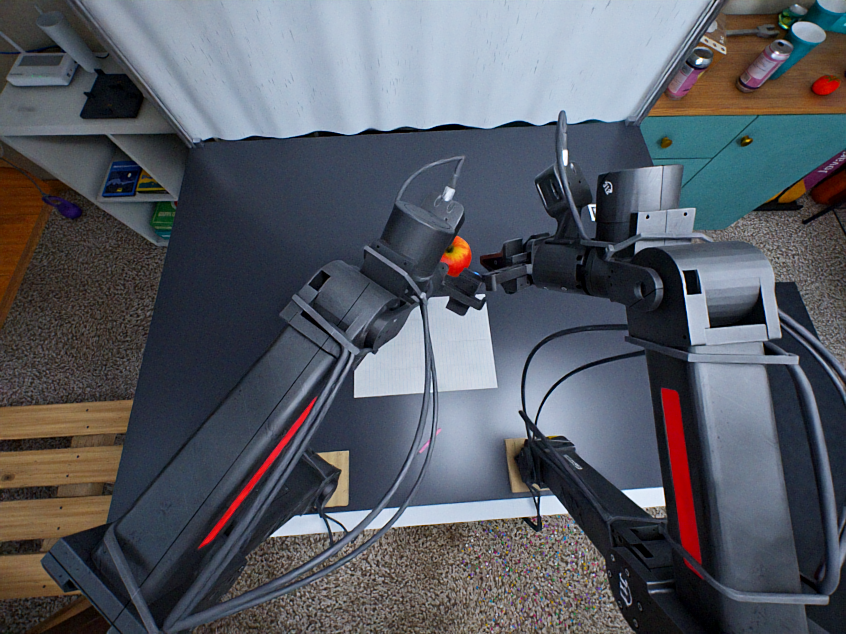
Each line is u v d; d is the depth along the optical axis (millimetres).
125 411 940
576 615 1281
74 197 1933
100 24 640
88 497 867
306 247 803
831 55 1109
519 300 758
